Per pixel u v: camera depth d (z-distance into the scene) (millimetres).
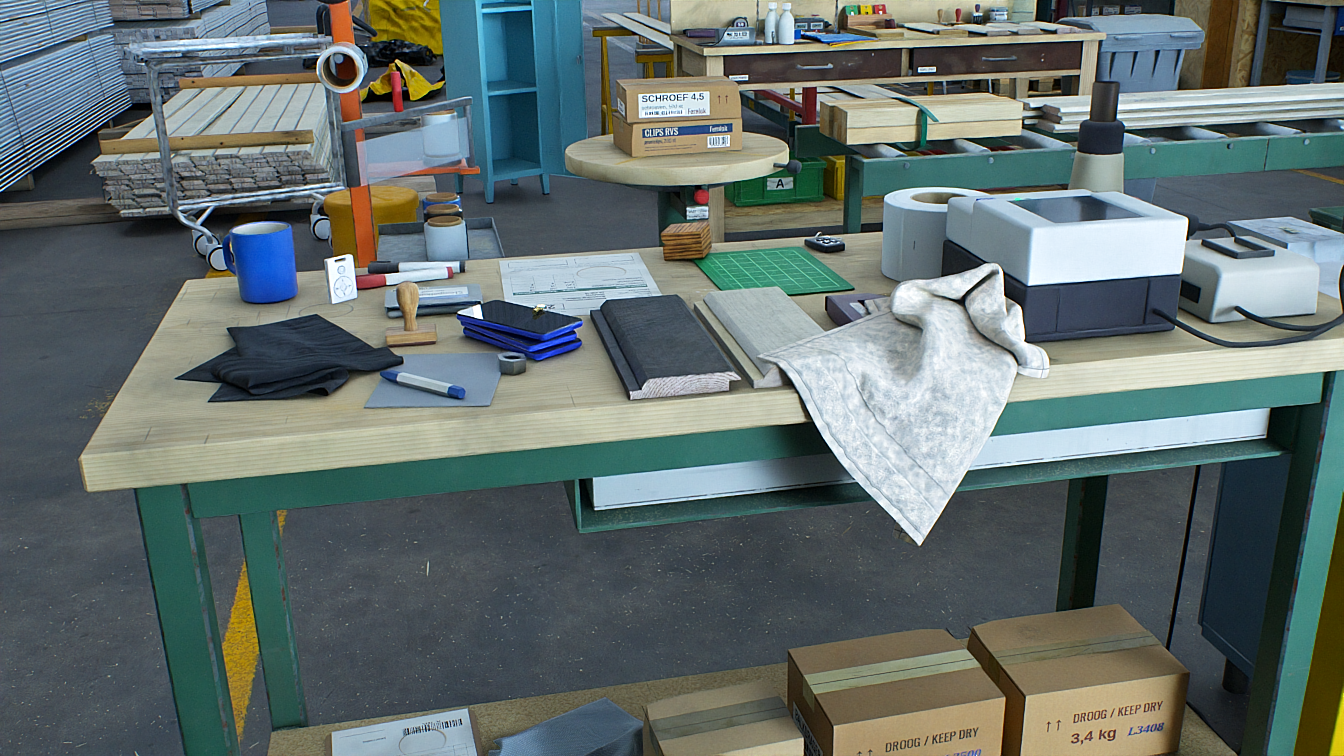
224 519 3075
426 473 1324
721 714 1792
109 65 9123
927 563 2804
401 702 2341
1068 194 1624
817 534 2944
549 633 2557
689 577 2764
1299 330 1469
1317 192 6343
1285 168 3387
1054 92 9903
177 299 1697
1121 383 1411
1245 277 1502
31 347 4368
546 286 1722
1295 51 7511
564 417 1286
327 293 1711
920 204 1684
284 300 1683
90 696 2377
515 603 2672
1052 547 2863
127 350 4316
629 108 3166
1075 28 5110
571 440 1297
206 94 8002
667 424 1313
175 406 1319
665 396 1318
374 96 10515
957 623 2565
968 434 1357
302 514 3094
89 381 4030
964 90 10198
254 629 2591
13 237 5935
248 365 1388
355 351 1473
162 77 9921
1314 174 6764
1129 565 2778
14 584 2789
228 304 1670
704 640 2522
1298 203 6117
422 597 2703
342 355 1456
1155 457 1576
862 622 2575
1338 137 3388
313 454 1244
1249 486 2142
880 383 1338
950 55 5032
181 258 5501
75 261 5485
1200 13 8575
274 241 1644
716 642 2514
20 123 6972
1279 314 1530
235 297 1701
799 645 2498
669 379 1312
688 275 1764
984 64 5074
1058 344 1455
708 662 2447
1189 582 2704
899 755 1743
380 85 10404
